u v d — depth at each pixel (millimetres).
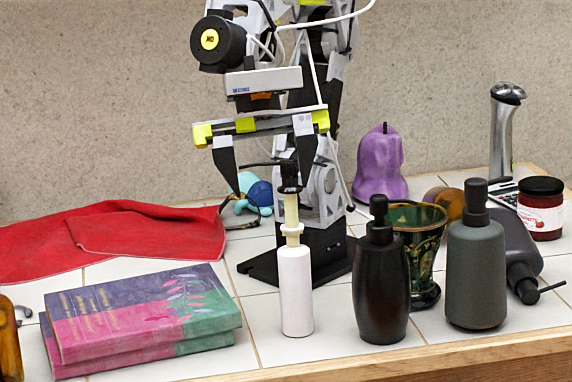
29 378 1283
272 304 1433
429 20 1814
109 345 1272
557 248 1554
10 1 1679
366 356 1292
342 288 1468
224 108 1796
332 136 1491
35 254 1596
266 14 1280
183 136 1798
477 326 1316
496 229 1298
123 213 1731
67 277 1552
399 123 1862
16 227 1703
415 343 1312
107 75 1743
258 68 1308
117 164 1792
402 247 1286
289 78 1267
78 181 1789
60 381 1272
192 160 1814
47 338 1328
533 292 1379
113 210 1761
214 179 1832
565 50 1877
